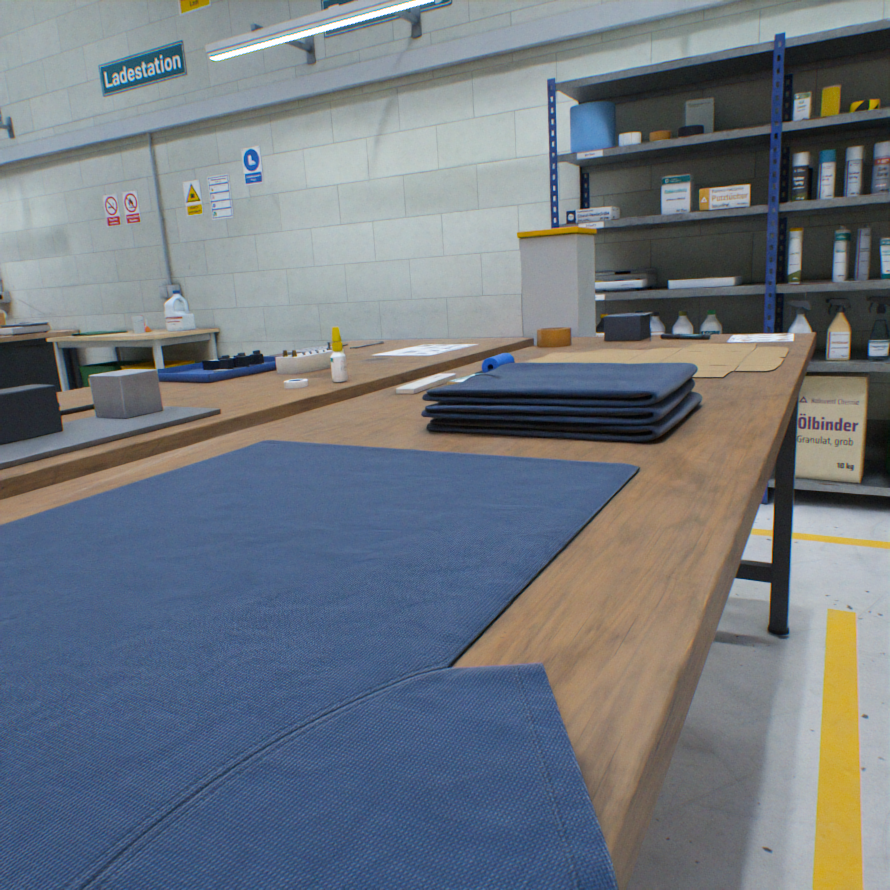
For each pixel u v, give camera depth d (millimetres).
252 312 5231
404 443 958
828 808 1483
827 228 3420
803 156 3021
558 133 3917
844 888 1293
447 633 427
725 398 1134
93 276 5964
